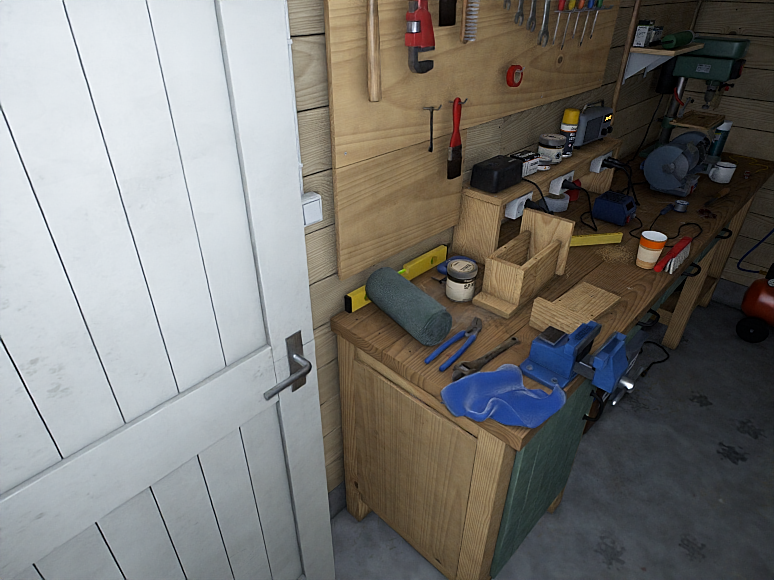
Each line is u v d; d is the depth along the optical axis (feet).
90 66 1.975
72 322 2.290
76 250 2.189
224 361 3.074
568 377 3.807
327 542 4.887
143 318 2.552
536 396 3.672
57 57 1.885
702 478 6.575
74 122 2.005
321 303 4.425
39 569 2.634
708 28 8.562
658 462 6.789
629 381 3.580
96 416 2.556
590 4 5.535
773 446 7.029
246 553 3.996
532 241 5.153
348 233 4.189
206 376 3.008
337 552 5.710
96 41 1.960
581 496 6.340
